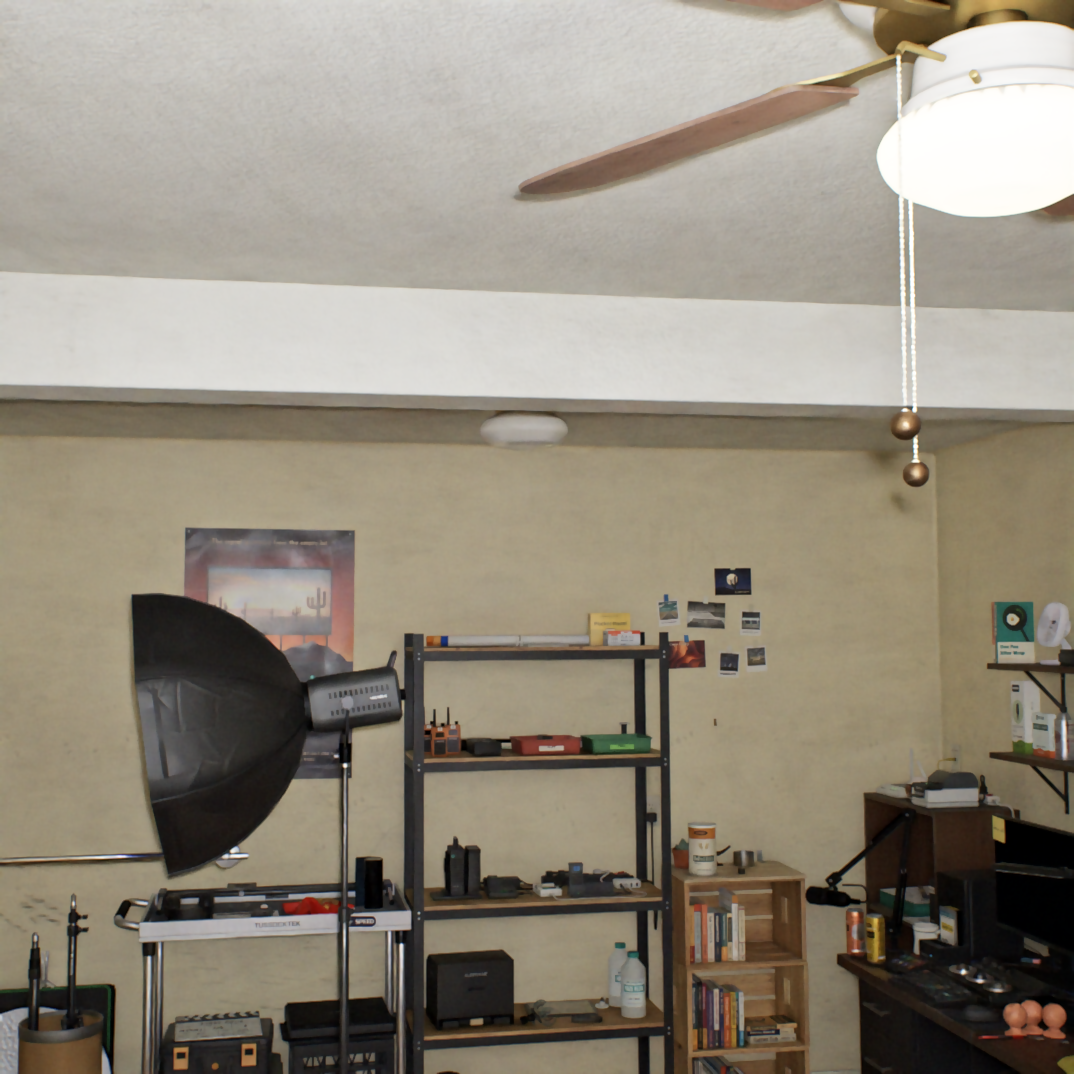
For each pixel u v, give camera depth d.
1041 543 4.914
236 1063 4.670
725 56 1.730
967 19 1.162
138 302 2.782
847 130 1.991
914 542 5.664
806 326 3.033
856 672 5.586
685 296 2.980
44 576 5.052
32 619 5.036
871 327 3.060
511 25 1.637
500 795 5.300
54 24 1.632
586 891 5.037
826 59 1.742
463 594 5.321
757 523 5.550
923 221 2.441
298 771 5.169
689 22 1.632
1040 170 1.103
